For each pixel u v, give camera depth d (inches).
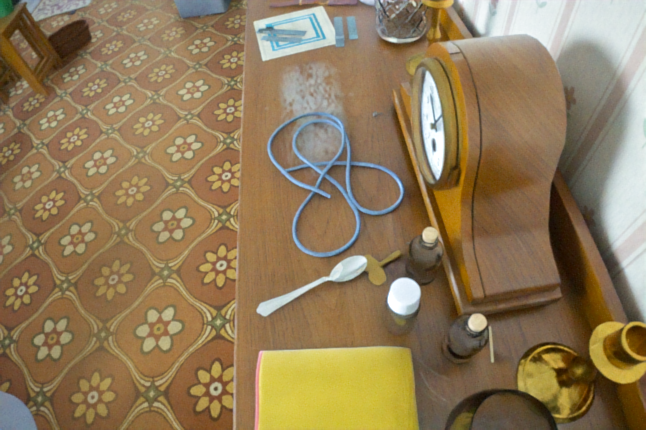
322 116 26.31
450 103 14.73
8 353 53.79
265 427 15.72
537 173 15.51
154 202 67.08
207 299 55.67
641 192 14.44
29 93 93.44
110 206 67.79
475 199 16.21
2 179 75.96
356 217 21.24
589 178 17.84
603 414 14.60
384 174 22.91
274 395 16.31
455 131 14.86
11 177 75.88
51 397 49.56
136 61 93.97
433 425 15.36
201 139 74.69
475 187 15.84
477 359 16.61
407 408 15.58
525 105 14.02
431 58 16.25
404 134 23.43
